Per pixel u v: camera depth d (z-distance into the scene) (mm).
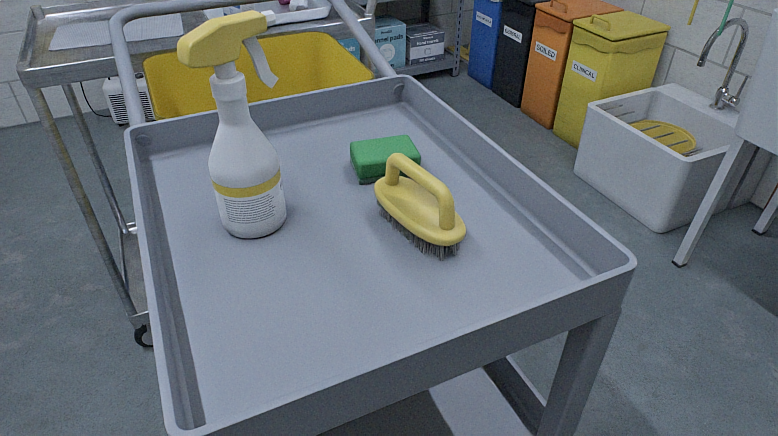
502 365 862
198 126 805
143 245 558
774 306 1693
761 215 1943
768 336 1598
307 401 420
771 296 1728
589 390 660
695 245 1785
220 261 616
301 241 643
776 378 1481
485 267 605
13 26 2458
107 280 1804
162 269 605
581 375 625
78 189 1194
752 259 1869
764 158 1984
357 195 719
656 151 1874
